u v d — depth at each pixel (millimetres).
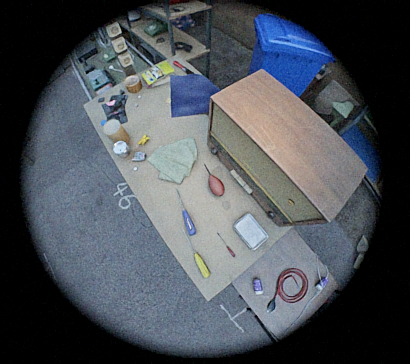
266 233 588
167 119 776
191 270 567
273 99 451
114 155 715
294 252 708
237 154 548
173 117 778
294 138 409
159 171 690
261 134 412
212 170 690
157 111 792
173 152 705
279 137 409
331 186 366
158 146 728
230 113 433
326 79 1523
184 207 640
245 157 515
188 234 607
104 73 1275
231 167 646
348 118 1570
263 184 524
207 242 598
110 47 1520
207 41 1191
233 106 441
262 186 538
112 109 776
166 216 629
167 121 772
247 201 647
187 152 689
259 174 506
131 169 693
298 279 668
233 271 565
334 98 1235
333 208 349
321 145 403
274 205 563
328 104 1223
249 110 437
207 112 784
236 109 438
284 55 850
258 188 590
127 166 698
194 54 1229
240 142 484
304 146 401
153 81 811
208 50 1249
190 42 1289
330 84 1307
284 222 560
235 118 428
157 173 687
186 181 675
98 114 794
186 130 755
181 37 1319
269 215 586
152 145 730
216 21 2169
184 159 683
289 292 651
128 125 767
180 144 728
